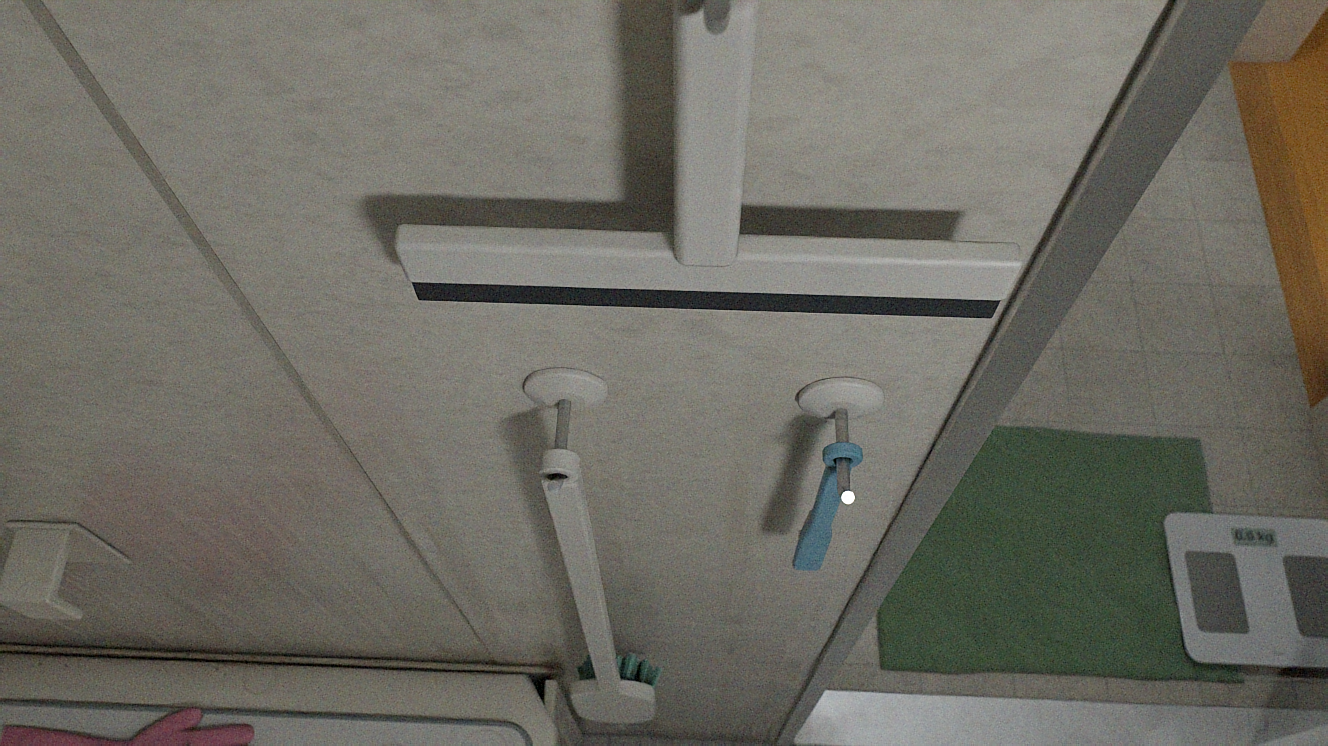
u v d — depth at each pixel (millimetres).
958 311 450
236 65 395
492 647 1234
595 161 436
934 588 1858
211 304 553
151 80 404
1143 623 1828
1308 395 2024
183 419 687
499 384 622
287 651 1300
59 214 486
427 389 632
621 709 1137
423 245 418
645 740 1765
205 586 1048
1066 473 1951
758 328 551
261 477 774
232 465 755
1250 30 2296
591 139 423
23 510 864
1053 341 2079
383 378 622
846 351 569
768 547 867
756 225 471
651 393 624
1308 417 2004
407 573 978
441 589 1017
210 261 514
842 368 587
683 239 399
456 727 1262
